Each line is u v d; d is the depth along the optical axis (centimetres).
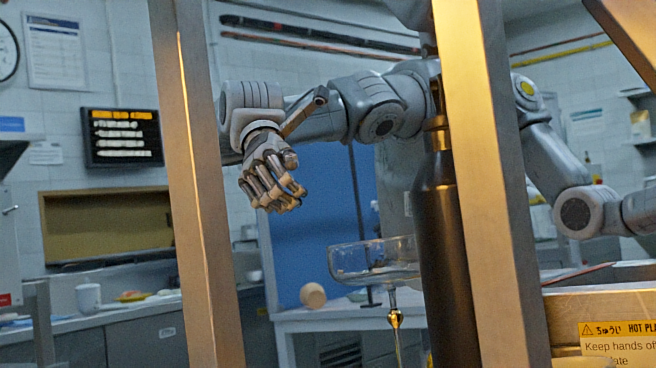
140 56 417.9
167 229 432.4
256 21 480.4
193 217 62.4
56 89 376.3
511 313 47.2
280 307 334.0
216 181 63.8
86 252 390.1
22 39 367.1
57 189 370.4
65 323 277.5
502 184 47.3
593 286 69.9
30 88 366.9
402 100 121.7
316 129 113.7
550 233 601.2
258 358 349.4
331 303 344.2
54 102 375.4
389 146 130.3
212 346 61.6
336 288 366.7
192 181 62.3
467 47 48.4
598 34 685.2
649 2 65.0
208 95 64.4
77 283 320.7
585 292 67.2
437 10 49.5
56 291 313.2
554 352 68.9
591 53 692.7
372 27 578.8
